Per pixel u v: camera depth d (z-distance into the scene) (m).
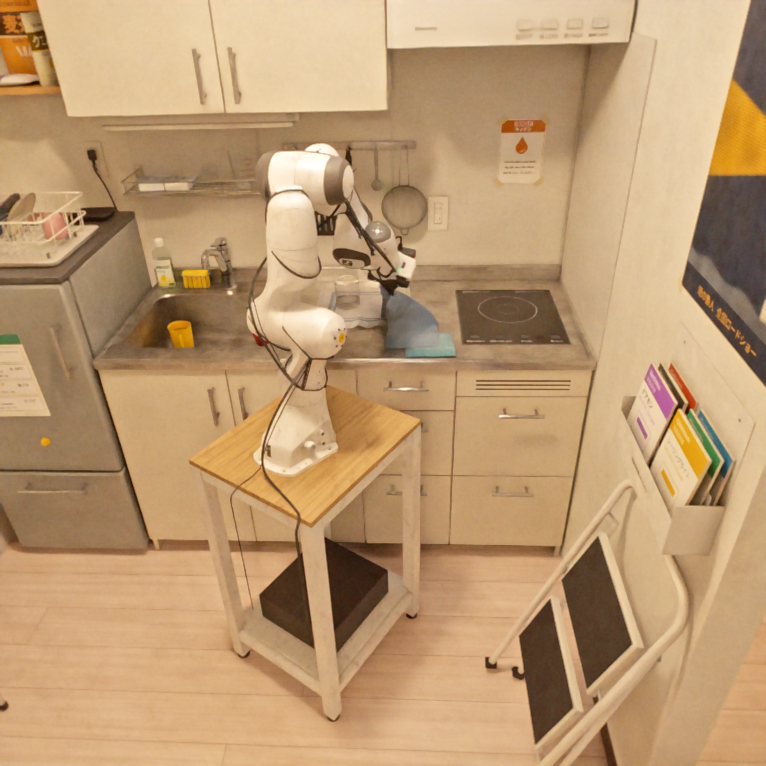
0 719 1.911
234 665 2.037
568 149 2.132
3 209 1.985
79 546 2.405
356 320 2.129
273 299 1.440
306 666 1.861
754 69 1.019
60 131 2.187
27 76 1.959
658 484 1.234
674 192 1.336
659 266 1.417
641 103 1.516
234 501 2.268
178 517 2.325
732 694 1.911
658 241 1.423
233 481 1.554
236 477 1.566
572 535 2.195
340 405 1.809
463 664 2.017
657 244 1.429
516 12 1.569
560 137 2.113
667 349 1.371
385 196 2.226
